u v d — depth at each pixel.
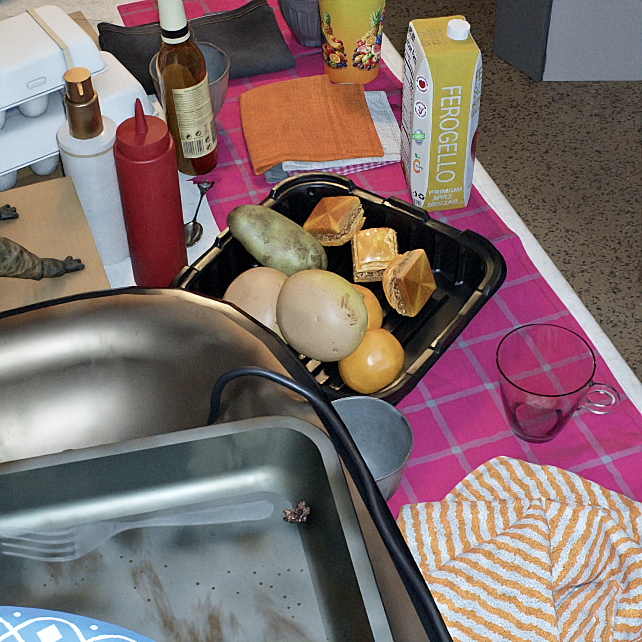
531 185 2.485
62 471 0.776
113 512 0.788
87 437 0.913
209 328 0.895
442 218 1.294
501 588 0.927
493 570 0.933
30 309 0.918
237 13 1.552
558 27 2.636
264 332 0.898
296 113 1.393
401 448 1.008
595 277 2.298
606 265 2.320
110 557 0.766
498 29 2.752
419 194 1.277
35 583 0.753
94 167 1.165
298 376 0.868
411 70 1.202
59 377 0.908
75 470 0.778
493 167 2.526
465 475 1.063
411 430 0.992
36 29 1.249
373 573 0.712
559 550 0.952
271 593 0.745
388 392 1.057
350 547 0.725
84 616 0.736
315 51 1.511
